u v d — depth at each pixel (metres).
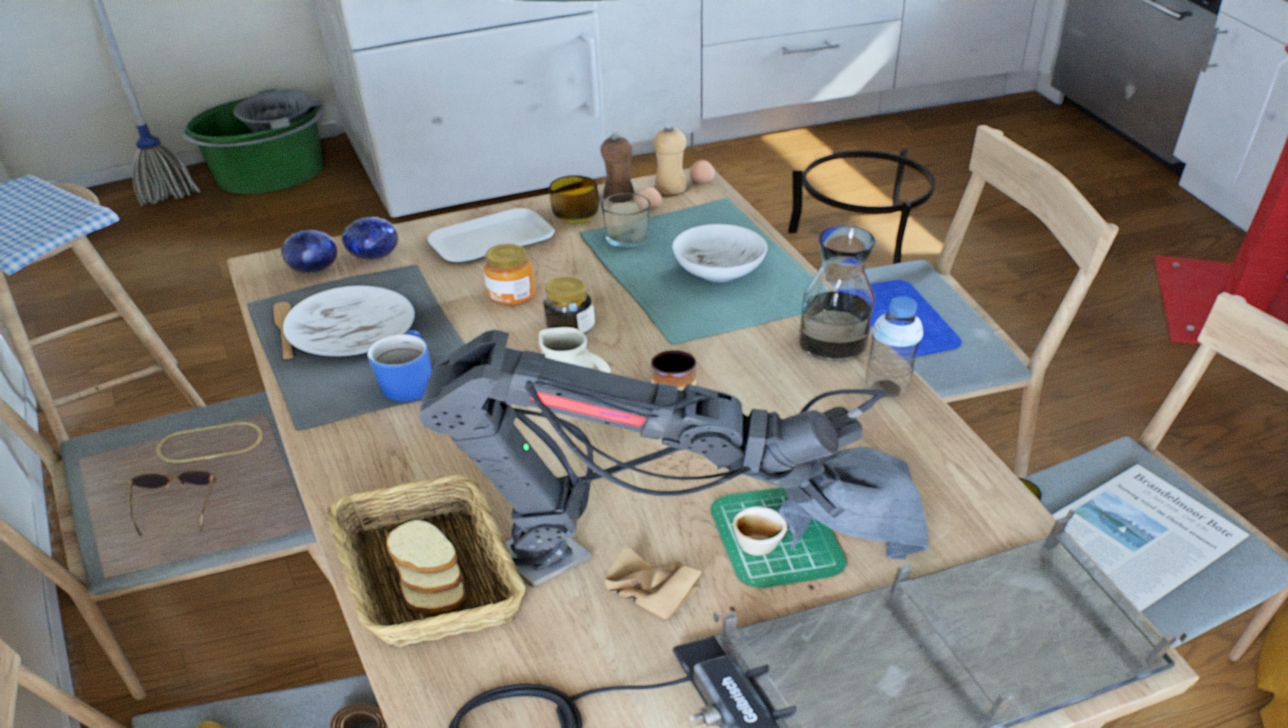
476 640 1.419
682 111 3.446
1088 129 3.702
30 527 2.381
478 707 1.343
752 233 1.963
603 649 1.406
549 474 1.391
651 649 1.404
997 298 3.019
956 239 2.368
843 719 1.291
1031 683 1.316
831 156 3.160
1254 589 1.752
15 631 1.997
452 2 2.825
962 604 1.411
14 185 2.301
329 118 3.721
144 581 1.839
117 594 1.871
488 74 3.032
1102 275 3.088
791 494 1.397
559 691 1.344
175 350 2.942
